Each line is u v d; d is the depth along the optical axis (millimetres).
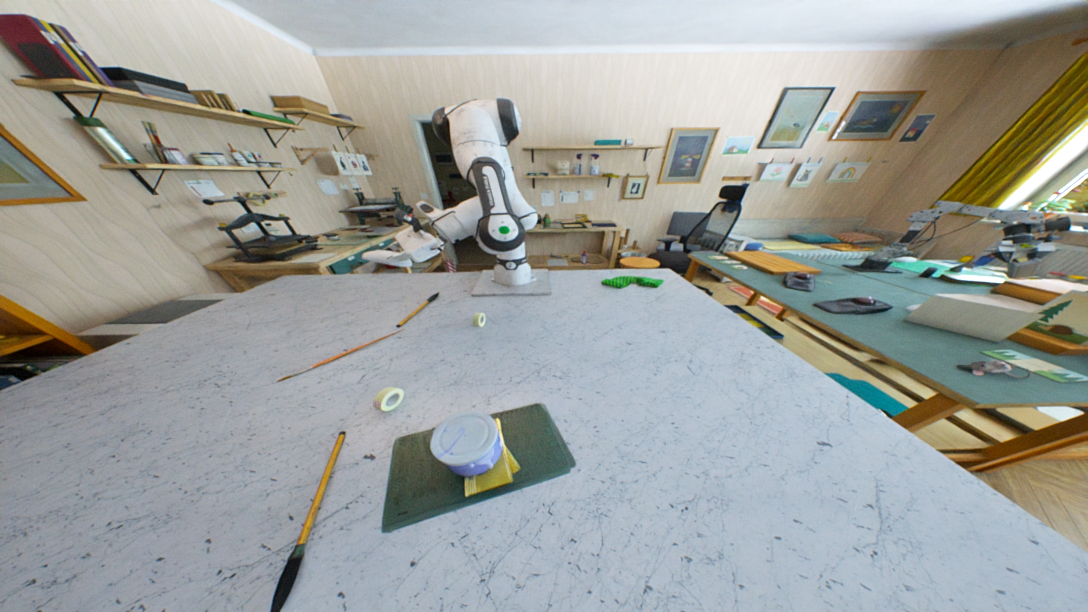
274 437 472
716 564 312
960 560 313
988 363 745
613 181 3009
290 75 2062
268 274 1571
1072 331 816
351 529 347
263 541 337
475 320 777
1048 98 2050
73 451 452
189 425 497
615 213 3259
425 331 789
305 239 2031
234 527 351
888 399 1248
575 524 349
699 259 1758
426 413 516
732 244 3093
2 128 929
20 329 851
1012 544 325
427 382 593
